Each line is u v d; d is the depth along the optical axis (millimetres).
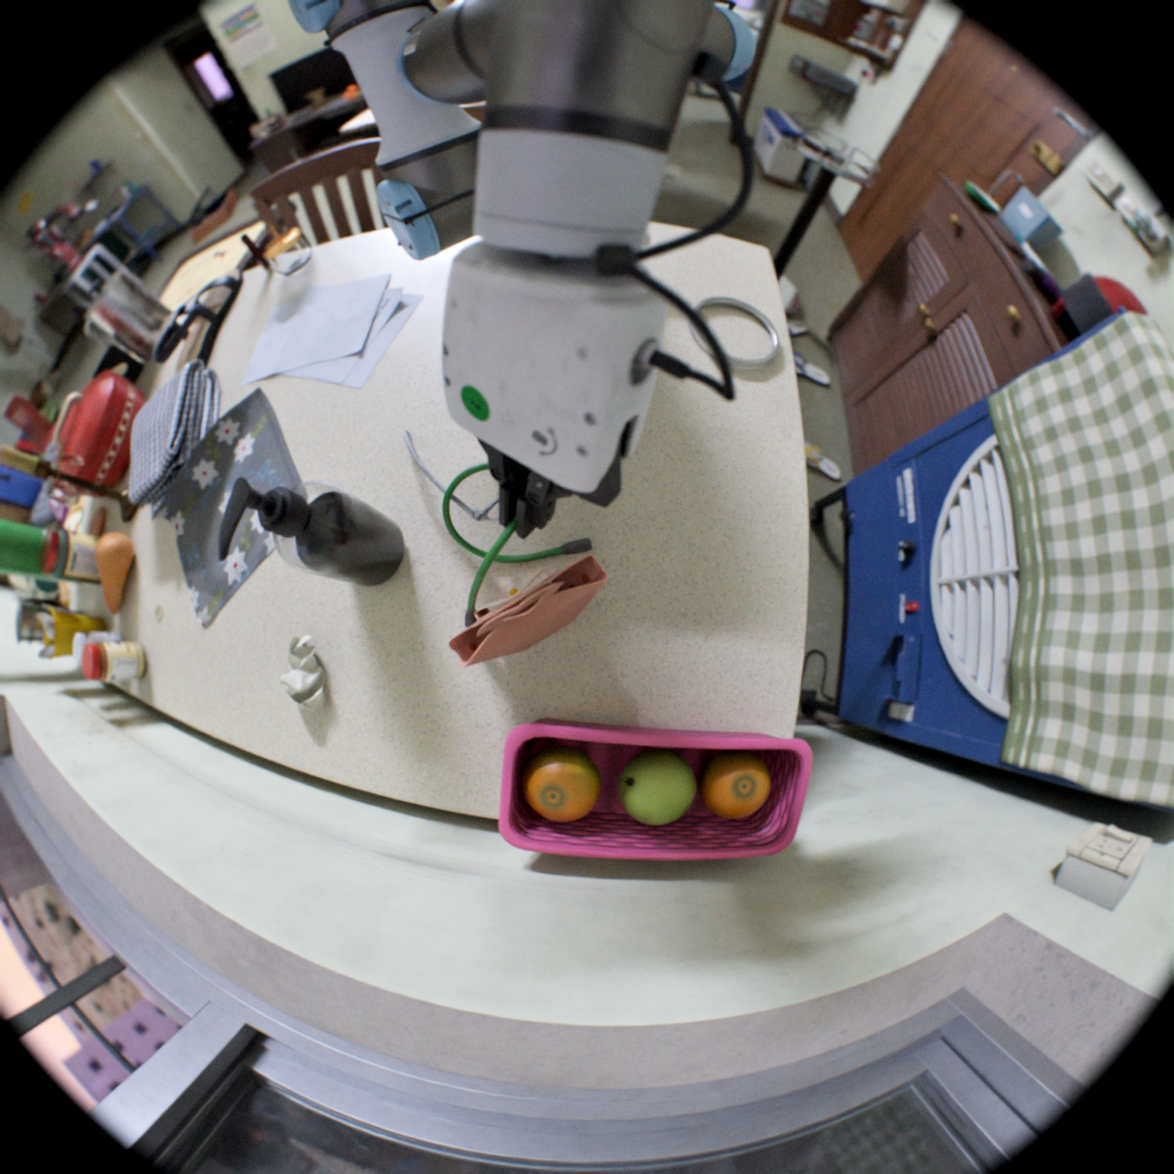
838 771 560
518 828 281
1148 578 120
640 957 183
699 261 377
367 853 256
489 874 266
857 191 959
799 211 747
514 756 272
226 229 1316
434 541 347
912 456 615
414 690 337
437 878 247
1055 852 151
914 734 562
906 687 582
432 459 354
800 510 350
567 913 228
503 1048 124
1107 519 183
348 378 362
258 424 359
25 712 147
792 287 1146
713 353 106
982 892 160
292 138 881
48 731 160
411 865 256
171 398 295
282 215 493
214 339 373
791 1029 123
